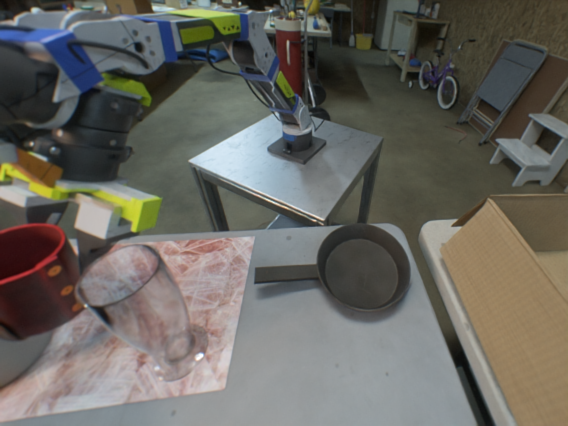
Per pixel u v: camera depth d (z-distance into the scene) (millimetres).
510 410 330
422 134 2503
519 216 462
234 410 309
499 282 370
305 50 2217
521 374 311
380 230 512
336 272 462
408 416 318
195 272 443
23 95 197
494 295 371
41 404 299
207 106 2611
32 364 327
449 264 461
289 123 787
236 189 699
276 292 428
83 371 326
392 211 1611
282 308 408
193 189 1623
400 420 314
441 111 3024
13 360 302
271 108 669
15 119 203
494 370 340
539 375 295
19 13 3744
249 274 450
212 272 446
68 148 244
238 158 762
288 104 630
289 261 477
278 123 962
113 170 280
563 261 523
